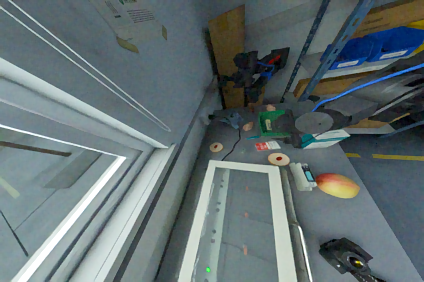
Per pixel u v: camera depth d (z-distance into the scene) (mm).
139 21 238
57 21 138
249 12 635
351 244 221
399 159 829
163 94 317
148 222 256
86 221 222
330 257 217
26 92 152
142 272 246
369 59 515
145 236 249
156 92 292
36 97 159
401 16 482
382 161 851
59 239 191
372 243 239
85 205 224
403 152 849
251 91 598
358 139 1001
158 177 285
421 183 720
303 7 575
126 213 245
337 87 816
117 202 268
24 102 151
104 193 249
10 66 117
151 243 267
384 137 951
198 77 535
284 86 1029
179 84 389
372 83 159
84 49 162
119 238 214
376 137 969
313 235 271
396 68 158
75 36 153
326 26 636
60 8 140
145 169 317
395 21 497
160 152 347
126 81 219
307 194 325
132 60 229
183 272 222
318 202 307
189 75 453
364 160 888
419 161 790
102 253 206
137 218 232
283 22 637
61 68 142
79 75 158
